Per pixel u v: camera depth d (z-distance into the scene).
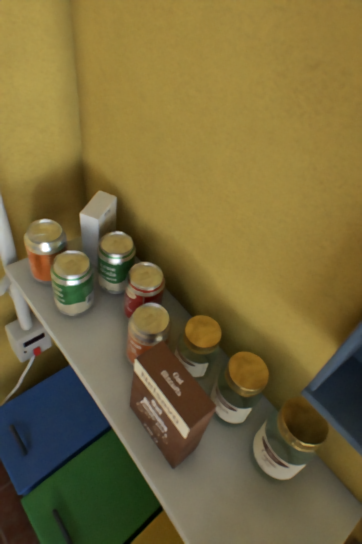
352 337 0.365
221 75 0.470
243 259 0.574
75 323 0.716
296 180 0.448
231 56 0.450
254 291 0.585
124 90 0.629
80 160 0.844
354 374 0.464
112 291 0.750
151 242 0.766
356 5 0.341
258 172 0.485
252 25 0.417
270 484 0.597
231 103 0.475
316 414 0.523
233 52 0.446
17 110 0.696
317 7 0.364
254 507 0.576
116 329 0.719
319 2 0.361
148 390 0.536
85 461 1.049
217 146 0.521
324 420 0.520
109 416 0.623
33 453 1.047
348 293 0.459
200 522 0.556
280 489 0.596
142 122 0.626
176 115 0.558
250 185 0.504
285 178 0.458
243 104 0.462
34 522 0.963
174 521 0.556
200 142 0.543
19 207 0.824
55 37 0.663
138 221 0.771
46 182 0.825
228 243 0.585
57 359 1.321
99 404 0.639
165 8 0.498
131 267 0.723
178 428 0.505
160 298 0.683
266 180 0.481
